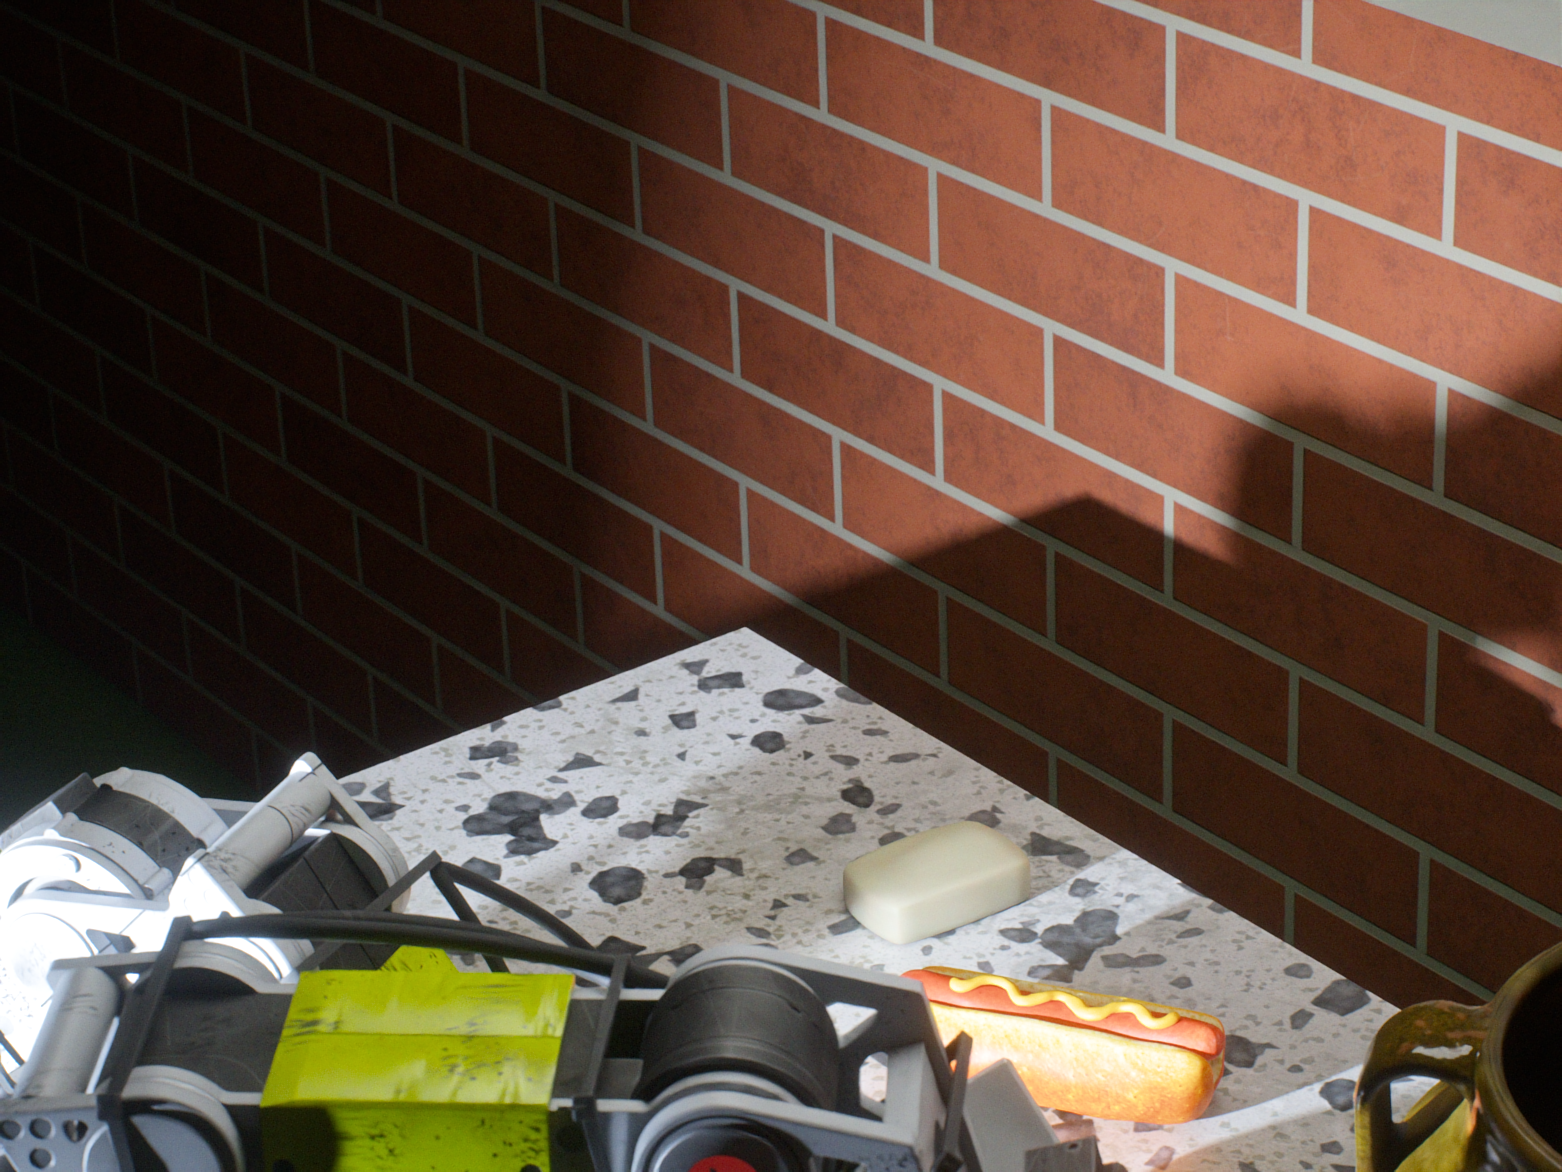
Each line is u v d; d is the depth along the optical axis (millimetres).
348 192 3215
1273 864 2495
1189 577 2478
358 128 3169
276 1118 1063
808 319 2734
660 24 2774
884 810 2031
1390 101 2206
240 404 3491
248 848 1355
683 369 2884
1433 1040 1290
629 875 1984
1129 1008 1767
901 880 1921
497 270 3058
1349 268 2274
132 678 3864
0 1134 1063
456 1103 1059
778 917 1944
